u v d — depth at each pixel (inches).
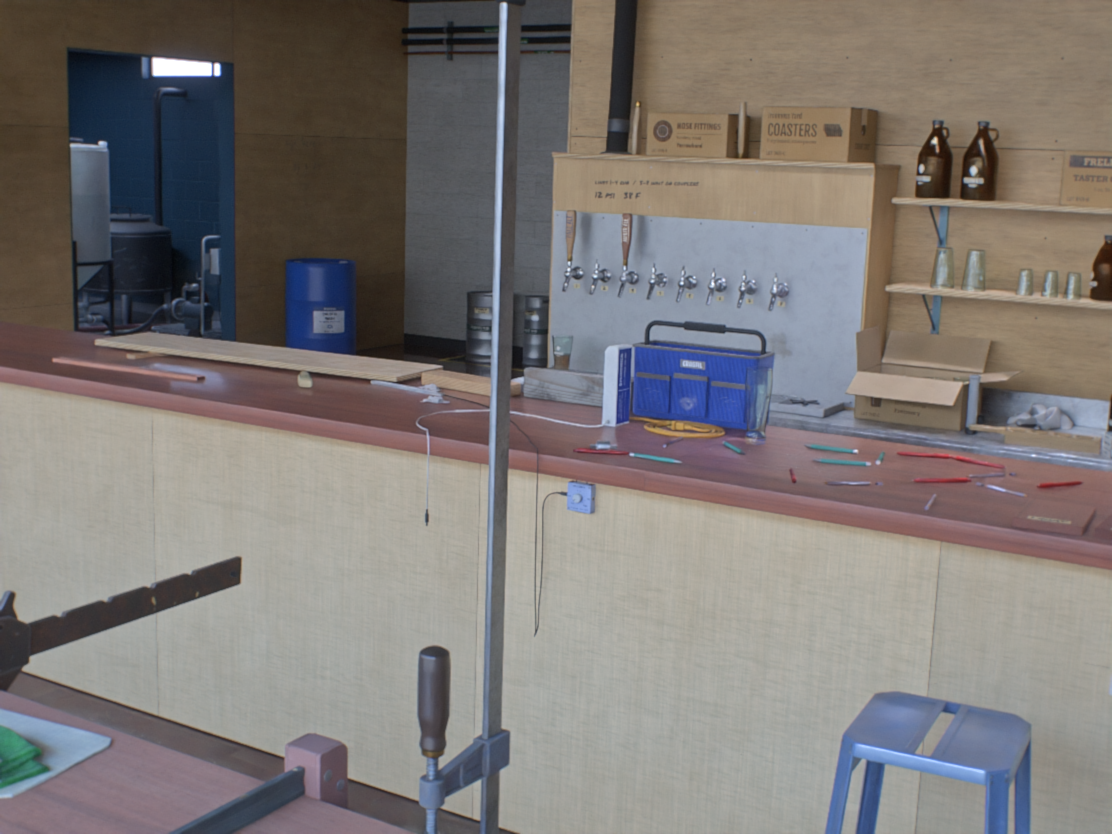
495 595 62.20
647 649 137.98
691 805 137.82
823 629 127.93
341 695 160.04
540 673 145.10
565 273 224.16
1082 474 134.65
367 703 158.14
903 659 124.31
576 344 229.06
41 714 72.86
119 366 177.21
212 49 422.17
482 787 63.61
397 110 501.96
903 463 137.03
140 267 546.27
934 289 199.02
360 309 497.87
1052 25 195.31
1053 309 200.63
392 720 156.55
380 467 152.38
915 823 125.84
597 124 234.78
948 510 118.91
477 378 170.28
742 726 133.66
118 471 174.41
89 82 590.00
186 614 171.58
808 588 128.14
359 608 156.78
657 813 140.02
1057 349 201.11
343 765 65.70
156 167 553.63
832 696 128.37
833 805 104.59
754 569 130.72
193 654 171.93
